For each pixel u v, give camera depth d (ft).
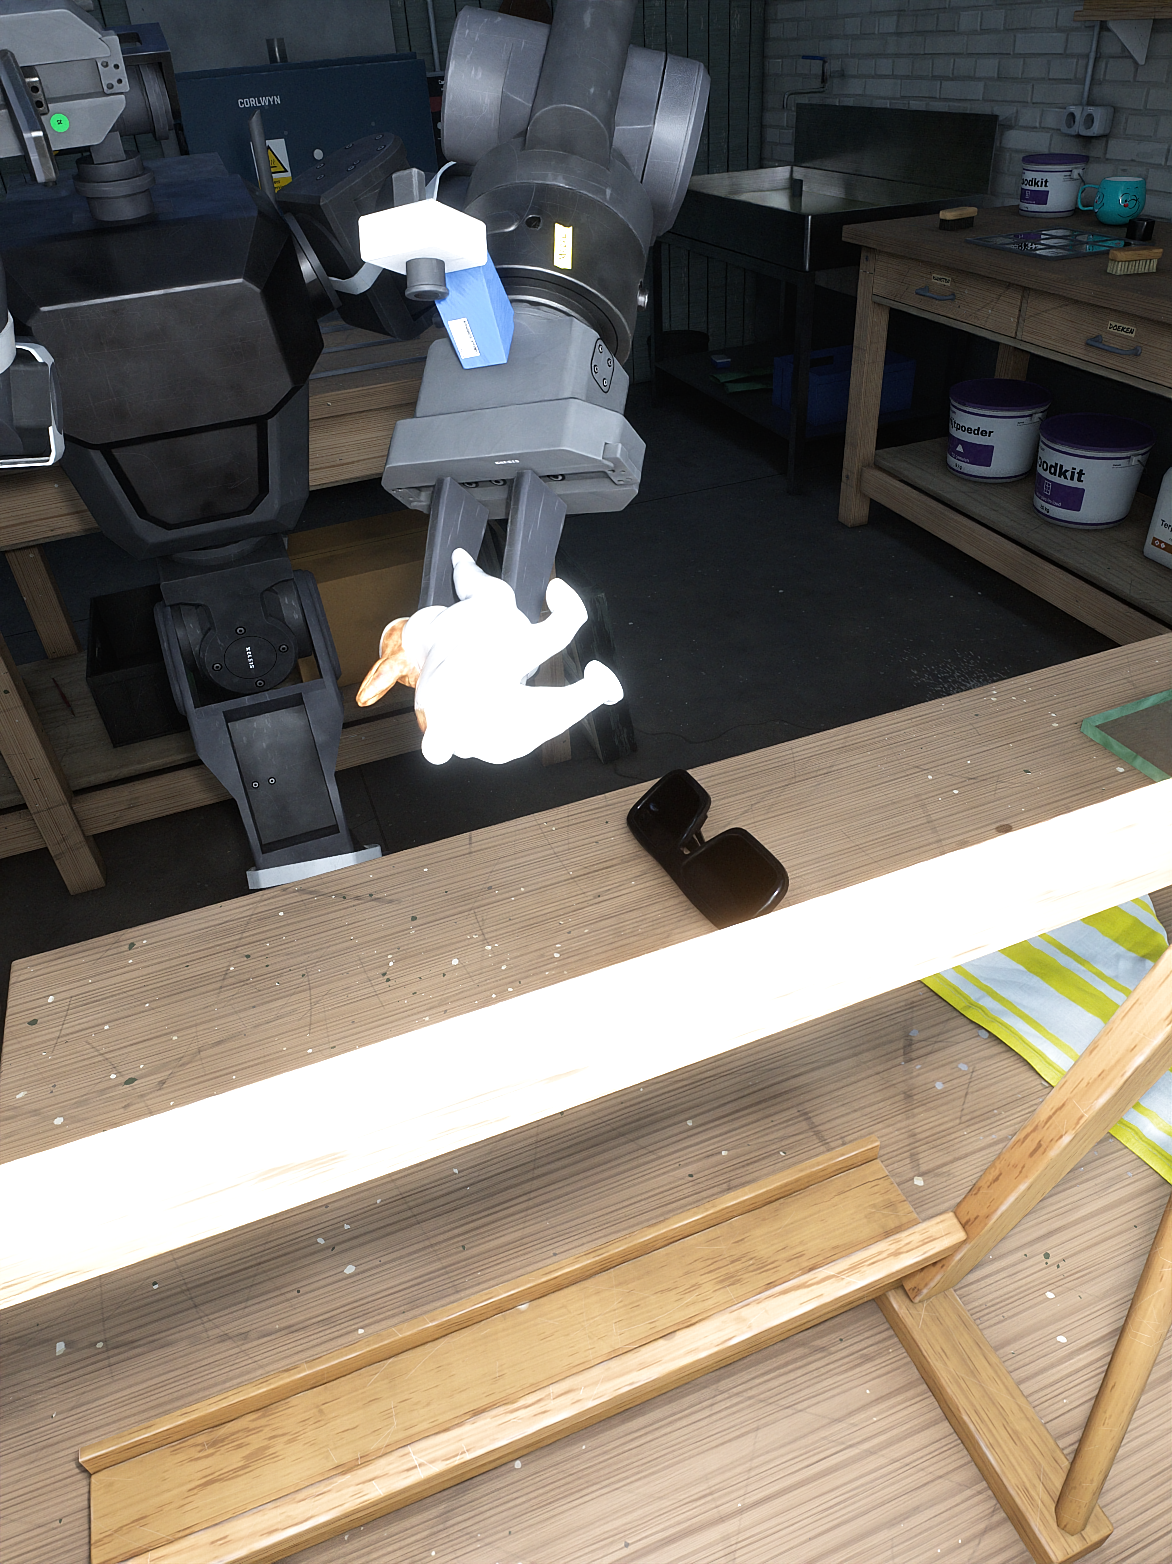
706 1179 1.767
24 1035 2.120
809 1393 1.477
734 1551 1.324
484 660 1.115
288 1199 0.464
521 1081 0.466
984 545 8.911
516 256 1.367
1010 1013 2.004
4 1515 1.400
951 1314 1.492
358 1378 1.424
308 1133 0.437
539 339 1.383
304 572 3.725
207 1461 1.346
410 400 5.644
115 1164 0.425
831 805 2.578
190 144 9.512
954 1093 1.875
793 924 0.514
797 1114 1.861
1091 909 0.585
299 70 9.505
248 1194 0.446
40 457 2.307
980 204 10.404
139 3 10.921
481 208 1.418
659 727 7.906
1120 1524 1.316
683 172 1.538
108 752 6.786
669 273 14.757
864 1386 1.479
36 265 2.549
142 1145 0.431
